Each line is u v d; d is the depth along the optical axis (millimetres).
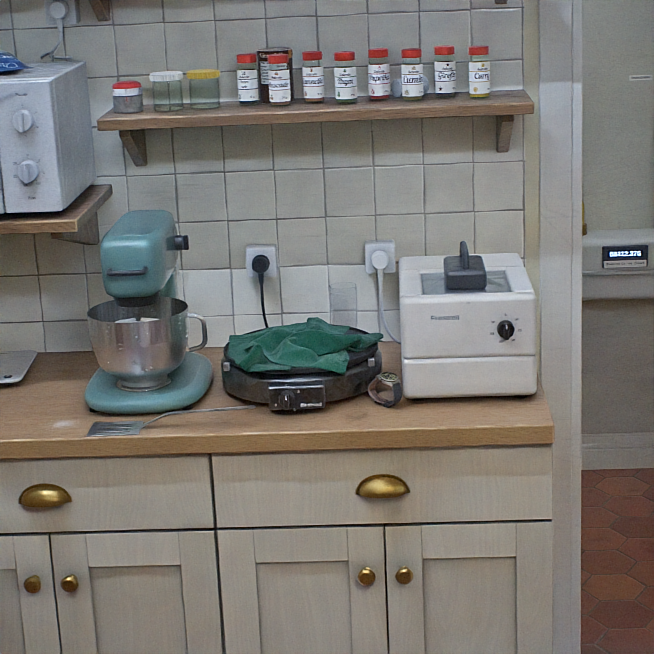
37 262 3256
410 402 2867
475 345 2812
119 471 2794
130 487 2802
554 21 3062
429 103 2951
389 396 2907
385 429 2730
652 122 4566
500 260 3054
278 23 3090
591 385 4813
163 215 2997
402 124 3139
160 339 2829
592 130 4580
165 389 2899
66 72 2921
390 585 2839
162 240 2861
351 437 2735
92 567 2861
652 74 4525
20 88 2781
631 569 4142
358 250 3220
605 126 4575
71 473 2799
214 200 3201
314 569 2844
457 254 3214
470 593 2846
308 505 2799
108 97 3147
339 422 2774
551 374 3278
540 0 3051
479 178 3165
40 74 2866
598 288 4546
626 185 4624
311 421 2786
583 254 4518
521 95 3006
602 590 4025
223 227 3217
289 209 3200
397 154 3158
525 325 2797
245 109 2990
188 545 2832
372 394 2875
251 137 3159
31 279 3267
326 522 2807
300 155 3166
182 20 3095
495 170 3159
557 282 3218
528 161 3160
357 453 2765
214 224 3216
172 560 2842
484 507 2786
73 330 3297
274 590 2860
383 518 2800
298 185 3185
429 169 3164
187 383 2929
